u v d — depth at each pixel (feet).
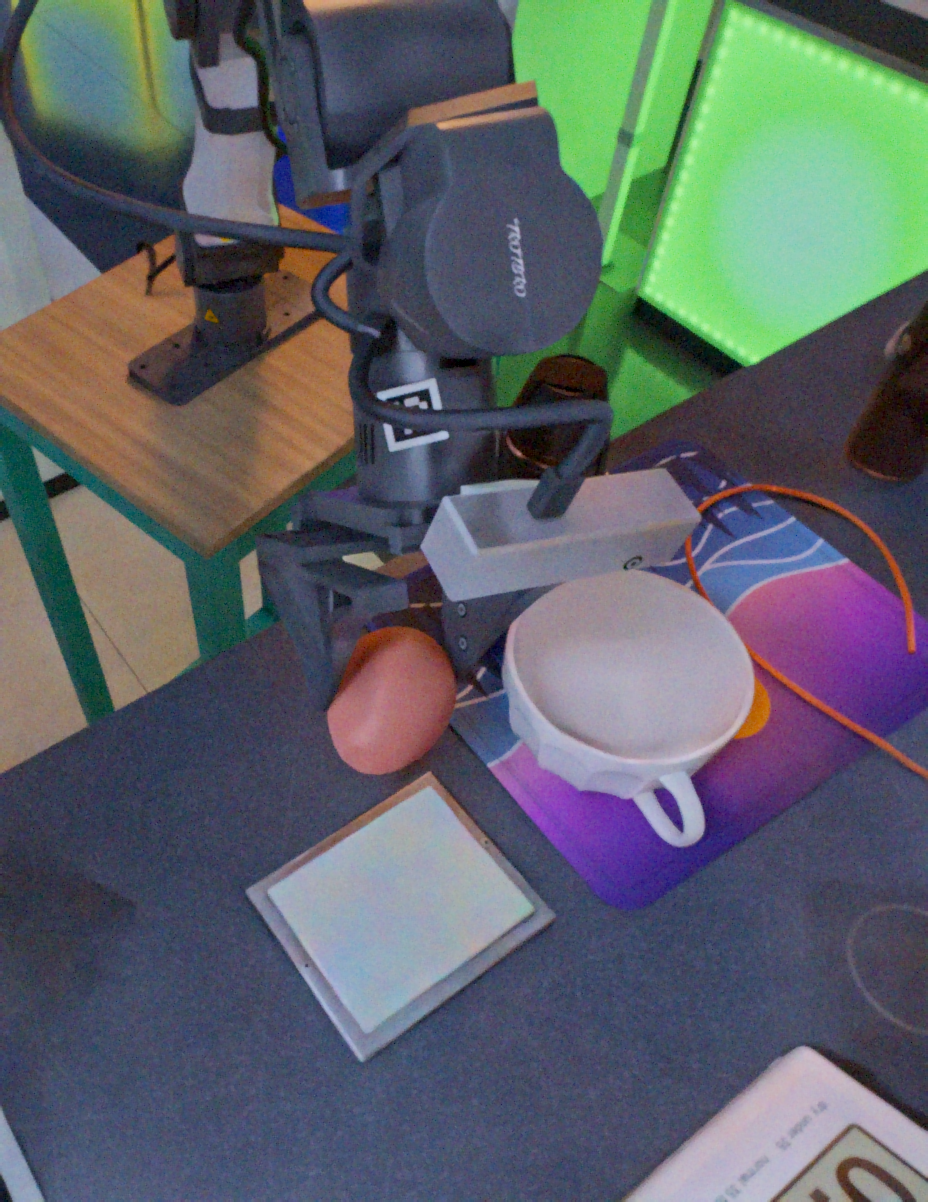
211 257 2.507
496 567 1.005
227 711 1.854
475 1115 1.438
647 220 8.164
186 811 1.733
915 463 2.127
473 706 1.844
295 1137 1.424
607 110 7.769
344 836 1.680
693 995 1.535
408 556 2.075
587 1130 1.425
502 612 1.419
